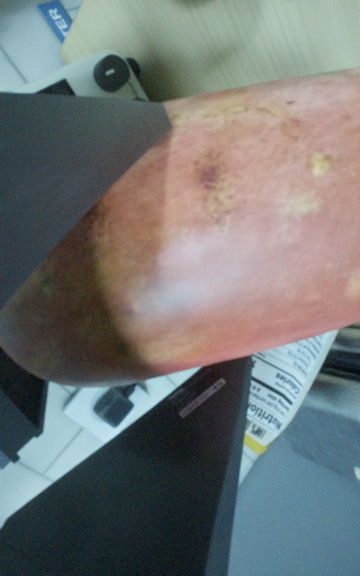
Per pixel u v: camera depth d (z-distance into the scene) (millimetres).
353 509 419
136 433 91
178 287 55
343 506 429
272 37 175
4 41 272
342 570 376
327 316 59
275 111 51
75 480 84
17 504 302
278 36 173
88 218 59
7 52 274
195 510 68
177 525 67
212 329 59
